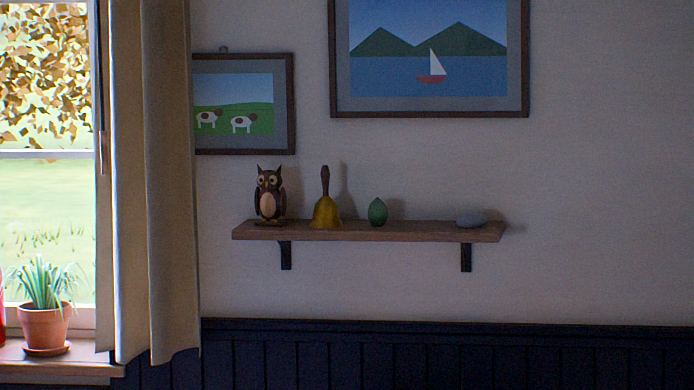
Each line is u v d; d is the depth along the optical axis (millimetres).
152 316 3590
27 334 3936
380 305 3741
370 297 3742
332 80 3671
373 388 3748
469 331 3679
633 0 3551
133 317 3664
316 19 3674
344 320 3748
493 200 3663
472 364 3701
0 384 3904
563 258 3655
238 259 3783
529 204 3651
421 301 3723
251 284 3786
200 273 3803
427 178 3682
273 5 3686
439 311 3720
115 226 3589
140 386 3846
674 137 3577
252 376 3793
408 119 3670
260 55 3691
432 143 3669
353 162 3705
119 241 3582
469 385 3709
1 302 4036
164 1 3609
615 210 3621
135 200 3656
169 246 3648
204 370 3811
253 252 3774
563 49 3591
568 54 3590
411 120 3669
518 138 3634
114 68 3533
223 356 3798
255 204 3666
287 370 3777
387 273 3728
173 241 3692
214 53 3710
